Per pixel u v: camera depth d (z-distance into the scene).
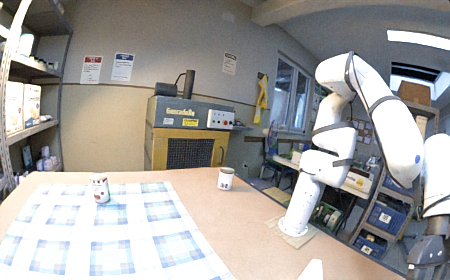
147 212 0.520
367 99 0.250
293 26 2.087
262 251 0.418
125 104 1.406
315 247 0.424
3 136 0.251
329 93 4.202
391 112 0.155
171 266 0.321
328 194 1.965
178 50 1.535
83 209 0.412
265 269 0.346
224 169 0.809
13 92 0.302
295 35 2.375
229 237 0.473
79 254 0.243
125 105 1.409
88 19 0.866
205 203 0.661
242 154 2.483
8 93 0.260
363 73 0.249
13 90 0.298
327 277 0.288
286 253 0.407
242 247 0.432
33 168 0.767
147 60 1.393
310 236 0.475
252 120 2.413
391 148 0.145
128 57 1.272
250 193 0.809
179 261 0.344
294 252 0.409
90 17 0.869
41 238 0.204
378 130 0.179
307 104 3.387
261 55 2.178
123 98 1.377
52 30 0.610
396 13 0.606
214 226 0.520
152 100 1.197
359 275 0.258
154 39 1.352
